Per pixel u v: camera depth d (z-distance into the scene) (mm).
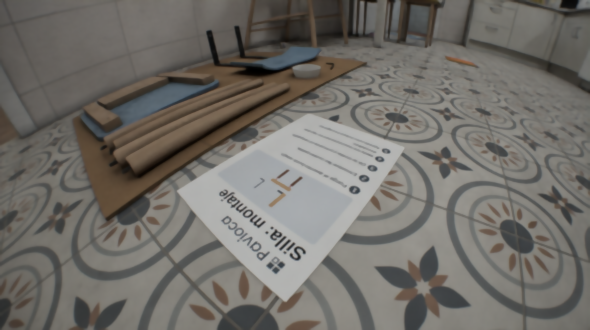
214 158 324
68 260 157
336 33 2292
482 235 195
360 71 757
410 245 197
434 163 306
